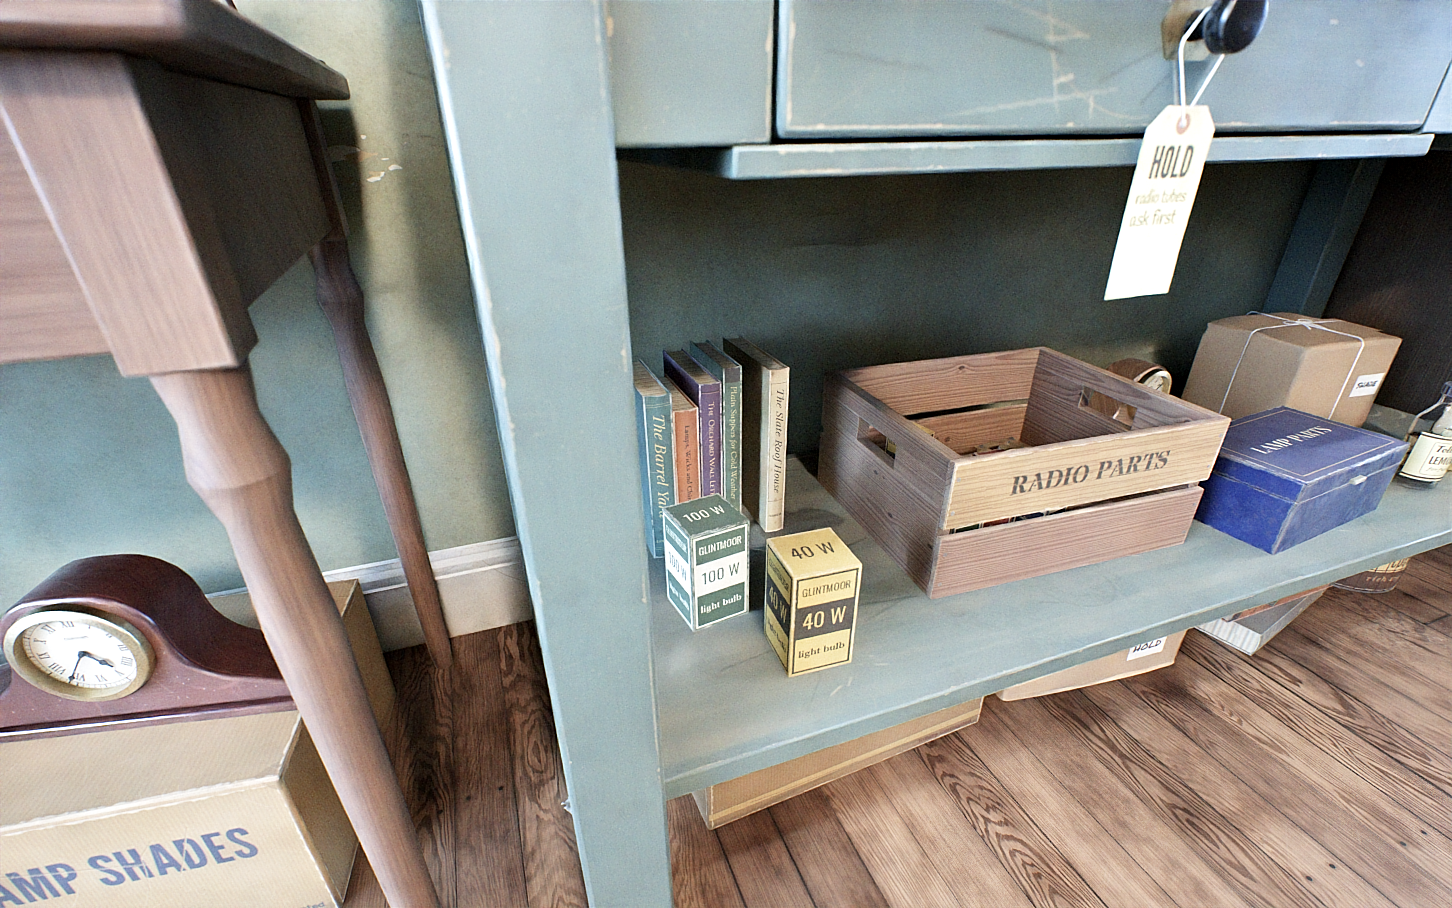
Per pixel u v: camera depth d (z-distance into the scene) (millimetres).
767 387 772
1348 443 853
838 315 1024
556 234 305
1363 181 1170
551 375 334
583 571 393
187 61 299
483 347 776
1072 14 353
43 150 257
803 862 706
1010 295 1122
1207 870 695
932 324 1093
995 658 655
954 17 332
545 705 901
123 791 559
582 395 344
